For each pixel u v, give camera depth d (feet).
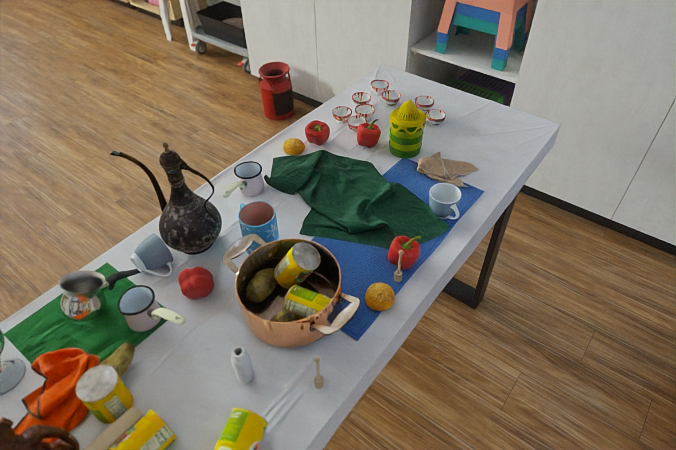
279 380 3.428
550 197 8.278
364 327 3.721
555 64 6.768
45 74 11.829
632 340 6.457
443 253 4.262
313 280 4.027
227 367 3.504
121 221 8.159
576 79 6.709
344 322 3.336
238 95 11.039
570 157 7.423
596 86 6.600
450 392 5.966
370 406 5.850
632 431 5.610
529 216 8.152
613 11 5.975
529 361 6.253
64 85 11.438
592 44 6.332
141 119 10.371
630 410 5.785
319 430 3.174
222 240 4.395
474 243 4.575
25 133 10.038
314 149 5.362
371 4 8.044
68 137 9.921
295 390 3.368
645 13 5.785
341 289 3.693
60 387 3.302
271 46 10.111
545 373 6.133
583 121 6.983
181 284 3.810
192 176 8.989
